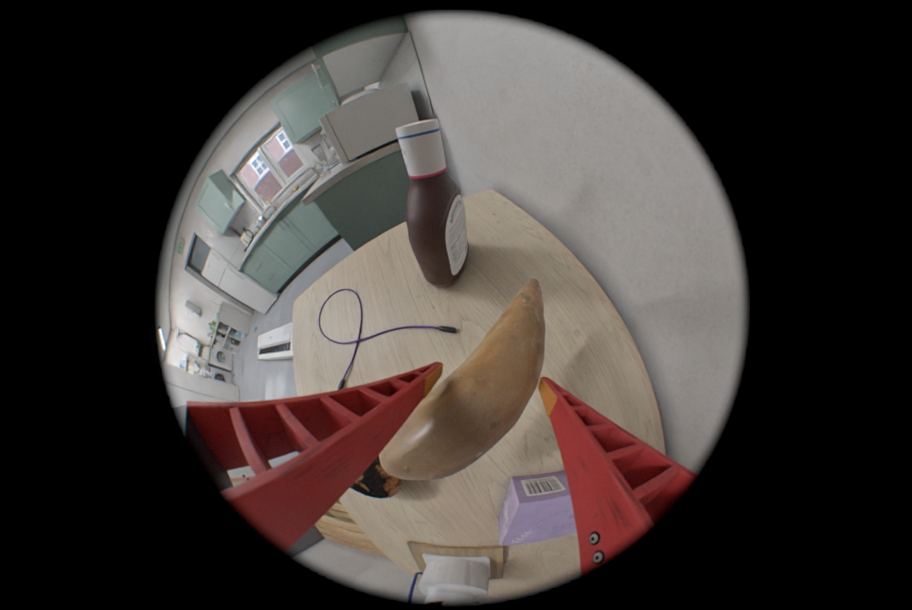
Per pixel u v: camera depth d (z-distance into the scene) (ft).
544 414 0.589
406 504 0.442
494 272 0.923
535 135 0.564
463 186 1.889
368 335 0.892
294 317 1.098
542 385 0.268
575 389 0.600
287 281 5.305
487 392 0.247
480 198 1.253
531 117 0.462
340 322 0.965
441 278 0.793
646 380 0.464
